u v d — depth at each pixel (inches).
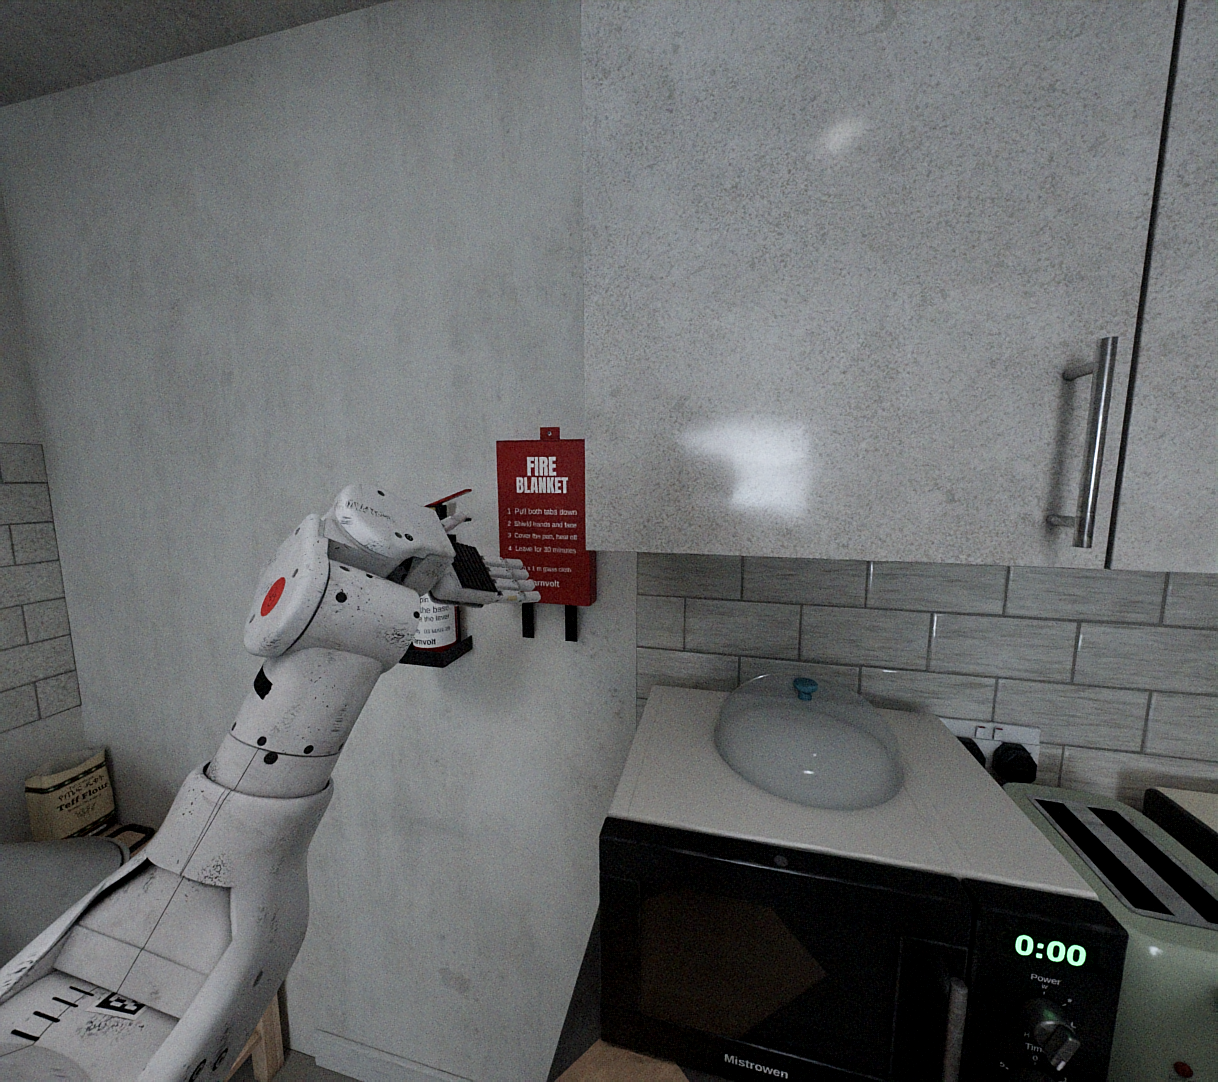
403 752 39.55
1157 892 18.43
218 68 35.72
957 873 16.23
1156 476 15.25
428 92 32.17
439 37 31.53
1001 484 16.28
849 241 16.45
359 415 36.55
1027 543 16.31
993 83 14.99
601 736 35.07
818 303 16.91
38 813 43.46
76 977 10.46
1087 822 22.19
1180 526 15.26
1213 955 16.08
